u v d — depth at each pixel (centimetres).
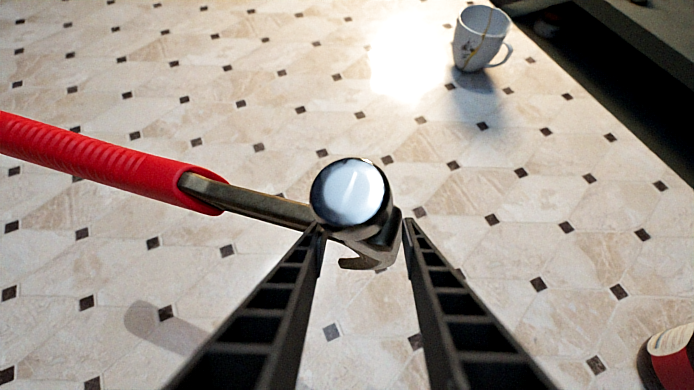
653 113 96.1
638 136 92.0
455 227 51.0
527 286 46.7
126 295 46.0
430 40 72.1
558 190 54.2
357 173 15.1
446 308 11.4
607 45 110.4
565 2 121.8
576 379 41.2
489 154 57.6
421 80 66.2
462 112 62.2
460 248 49.4
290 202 21.0
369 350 42.7
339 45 71.2
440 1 79.0
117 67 67.8
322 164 56.5
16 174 55.4
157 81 65.9
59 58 69.0
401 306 45.4
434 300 10.7
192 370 8.2
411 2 78.7
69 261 48.3
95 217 51.6
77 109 62.3
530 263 48.3
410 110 62.4
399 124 60.8
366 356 42.4
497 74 67.1
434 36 72.8
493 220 51.6
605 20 87.1
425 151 57.9
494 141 59.0
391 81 66.1
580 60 106.8
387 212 14.9
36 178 55.0
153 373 41.4
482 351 10.1
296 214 20.5
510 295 46.1
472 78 66.5
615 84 101.7
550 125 60.8
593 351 42.7
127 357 42.3
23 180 54.8
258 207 21.3
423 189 54.2
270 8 77.5
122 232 50.4
